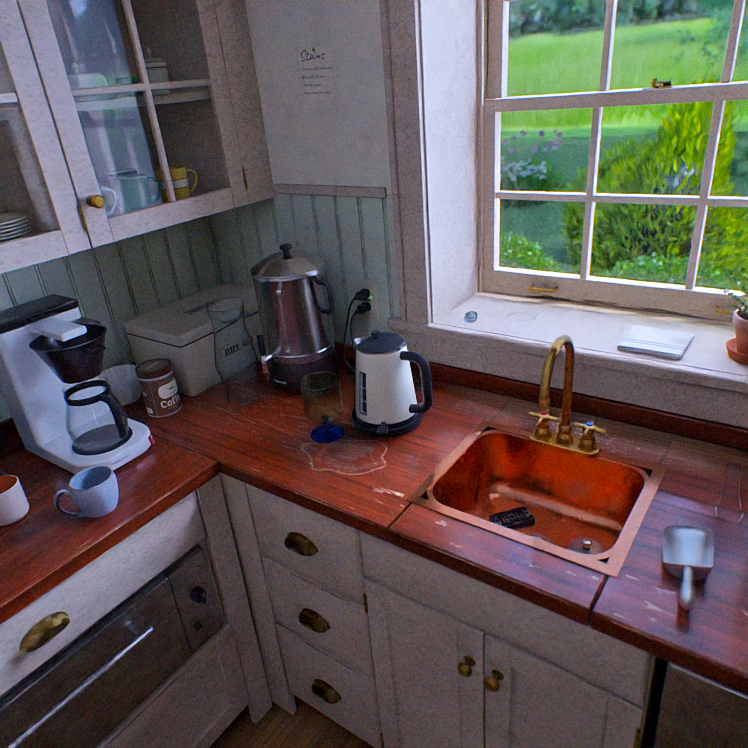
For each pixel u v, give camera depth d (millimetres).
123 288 1854
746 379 1267
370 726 1595
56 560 1195
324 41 1534
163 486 1385
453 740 1412
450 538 1154
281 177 1797
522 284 1804
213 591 1570
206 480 1447
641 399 1418
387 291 1741
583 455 1342
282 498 1400
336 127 1616
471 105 1625
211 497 1499
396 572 1264
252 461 1445
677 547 1080
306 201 1779
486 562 1092
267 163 1789
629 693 1028
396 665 1423
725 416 1325
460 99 1574
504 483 1516
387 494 1290
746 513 1152
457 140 1602
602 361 1420
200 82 1557
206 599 1555
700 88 1367
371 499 1279
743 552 1066
